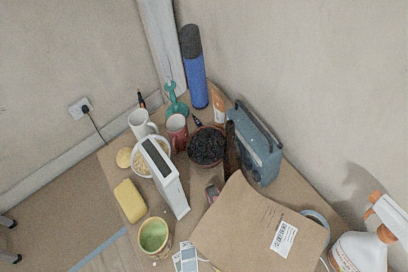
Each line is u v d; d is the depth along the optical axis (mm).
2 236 1746
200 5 876
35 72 1464
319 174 718
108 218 1683
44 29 1373
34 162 1780
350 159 587
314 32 515
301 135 709
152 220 679
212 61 996
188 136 857
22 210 1829
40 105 1585
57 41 1442
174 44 1134
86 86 1692
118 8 1535
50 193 1866
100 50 1613
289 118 722
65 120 1740
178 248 710
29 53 1394
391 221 406
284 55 622
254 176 718
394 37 390
